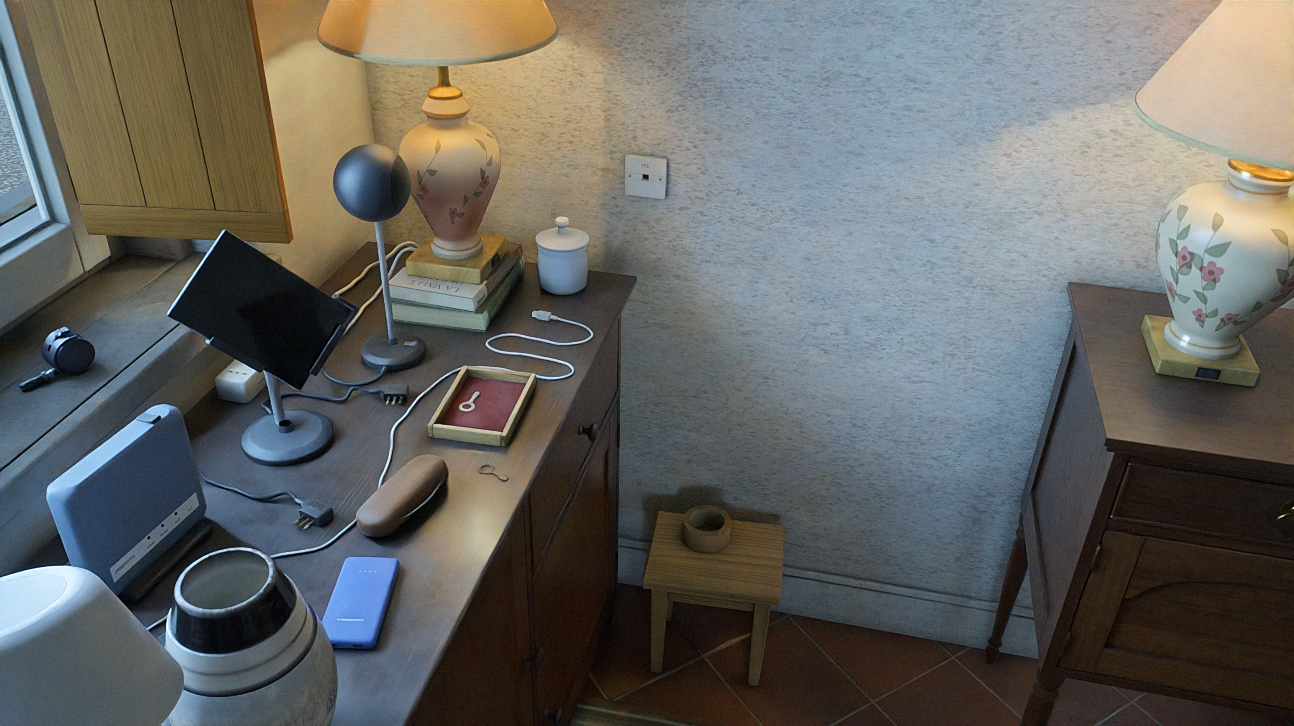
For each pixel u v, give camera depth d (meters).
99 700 0.743
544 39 1.597
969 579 2.360
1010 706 2.303
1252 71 1.359
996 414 2.121
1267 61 1.349
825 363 2.147
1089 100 1.764
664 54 1.883
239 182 1.504
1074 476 1.793
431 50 1.495
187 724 0.943
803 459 2.287
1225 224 1.503
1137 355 1.703
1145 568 1.641
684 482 2.395
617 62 1.910
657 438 2.345
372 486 1.445
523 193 2.095
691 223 2.048
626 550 2.528
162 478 1.274
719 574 2.199
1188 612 1.676
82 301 1.613
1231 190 1.538
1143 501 1.578
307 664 0.968
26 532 1.323
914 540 2.336
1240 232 1.491
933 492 2.256
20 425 1.341
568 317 1.854
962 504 2.256
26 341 1.511
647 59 1.895
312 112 1.857
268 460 1.470
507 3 1.540
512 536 1.497
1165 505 1.573
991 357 2.057
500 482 1.460
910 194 1.919
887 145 1.881
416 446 1.524
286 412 1.557
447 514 1.400
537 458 1.508
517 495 1.437
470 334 1.795
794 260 2.041
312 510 1.374
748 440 2.293
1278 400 1.602
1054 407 1.997
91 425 1.369
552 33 1.627
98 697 0.743
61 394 1.402
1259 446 1.499
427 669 1.177
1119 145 1.792
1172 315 1.820
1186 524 1.582
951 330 2.045
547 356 1.742
